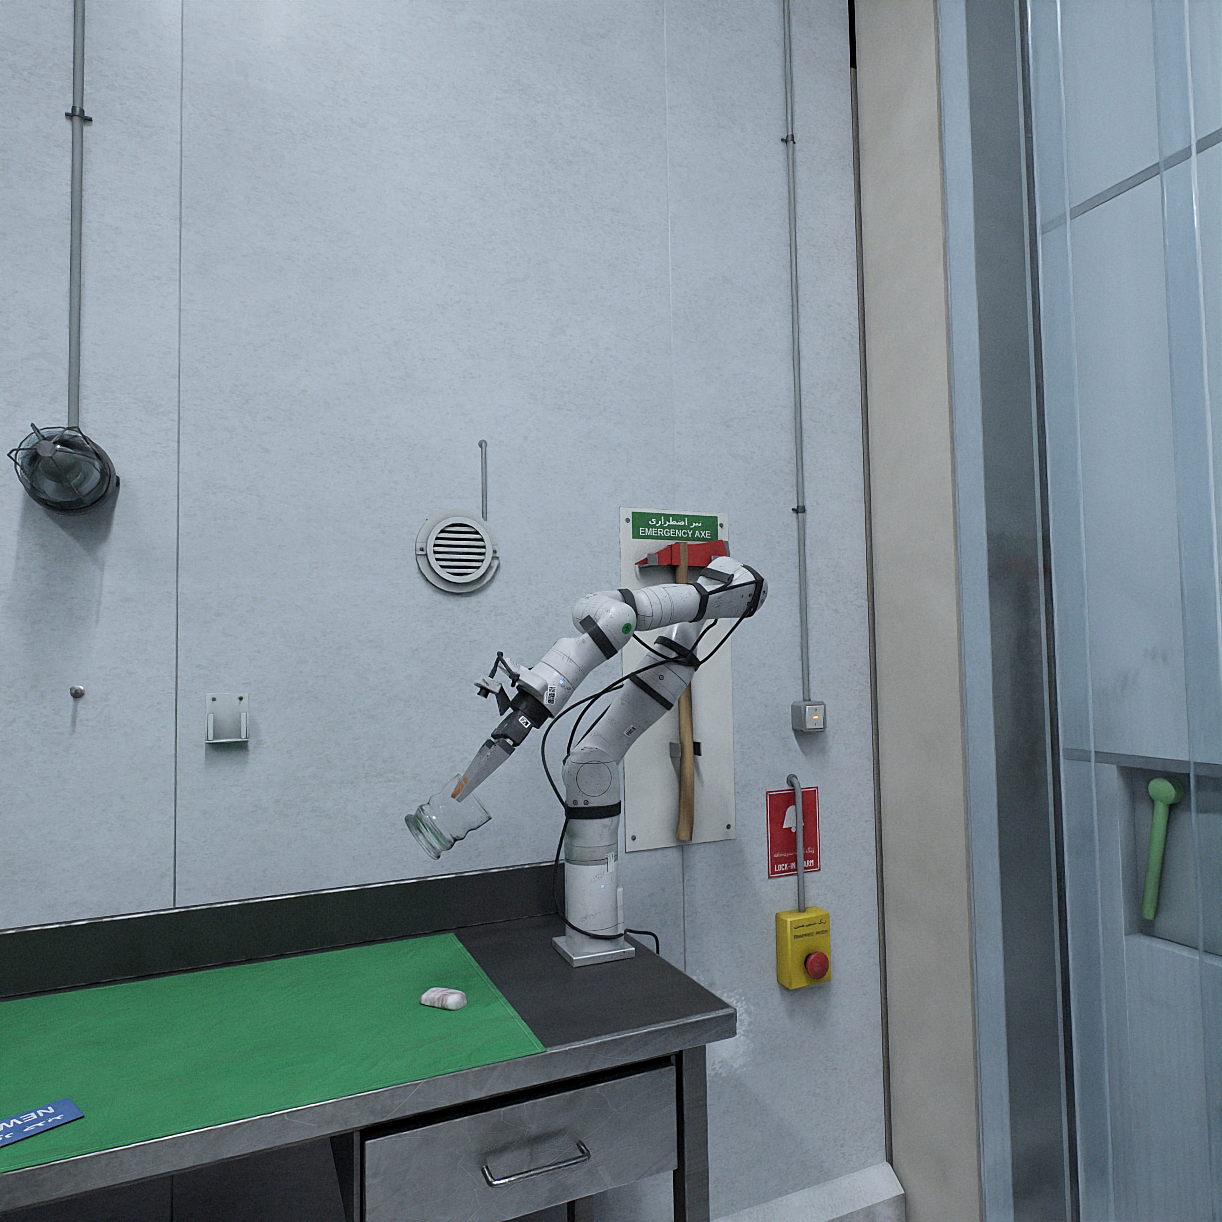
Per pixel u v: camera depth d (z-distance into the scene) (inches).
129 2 59.42
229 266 61.18
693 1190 47.49
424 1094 40.24
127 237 58.58
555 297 71.58
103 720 56.47
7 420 55.16
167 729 57.99
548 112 72.23
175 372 59.37
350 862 62.41
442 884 61.77
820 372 82.73
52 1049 43.83
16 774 54.34
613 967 53.93
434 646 65.80
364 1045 43.67
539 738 68.92
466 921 62.34
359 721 63.21
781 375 80.79
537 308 70.85
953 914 73.67
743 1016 75.25
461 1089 40.96
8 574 54.74
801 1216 74.77
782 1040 76.88
